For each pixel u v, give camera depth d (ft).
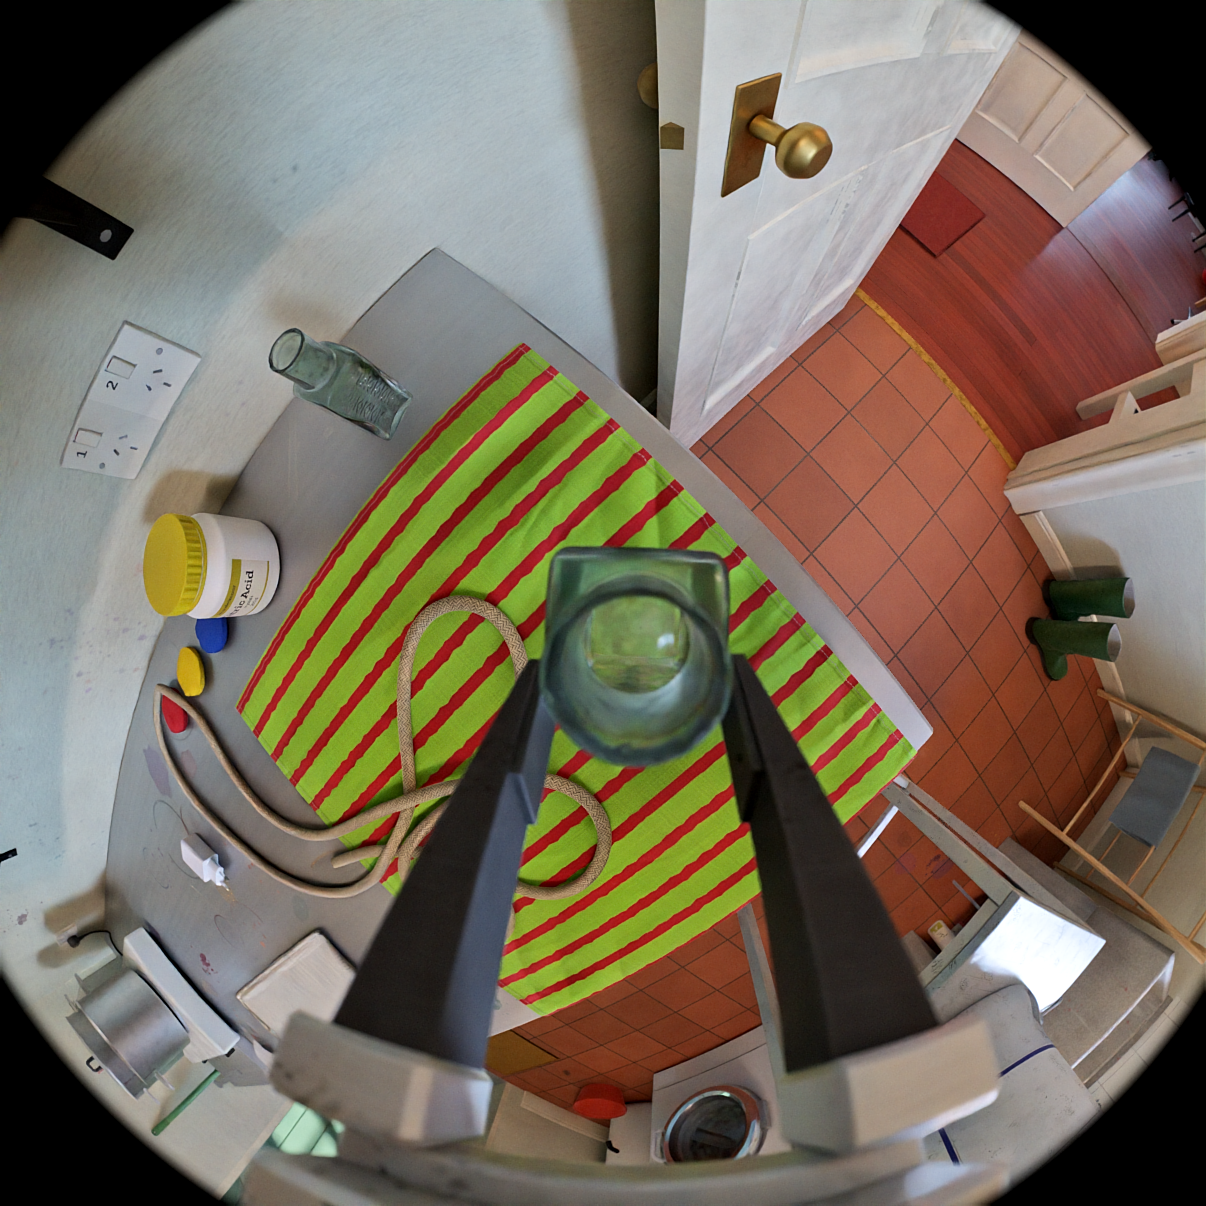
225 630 1.077
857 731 0.938
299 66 0.274
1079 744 3.455
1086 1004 1.174
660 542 0.966
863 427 3.654
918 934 3.752
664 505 0.961
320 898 1.118
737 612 0.956
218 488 1.046
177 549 0.742
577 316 1.870
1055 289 3.166
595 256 1.551
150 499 0.824
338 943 1.125
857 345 3.610
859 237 1.999
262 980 1.182
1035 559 3.487
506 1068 4.353
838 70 0.501
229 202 0.448
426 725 1.036
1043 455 3.043
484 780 0.219
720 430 3.794
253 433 1.027
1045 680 3.513
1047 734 3.521
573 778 1.006
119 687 1.066
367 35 0.291
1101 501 2.319
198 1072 1.557
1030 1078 0.434
